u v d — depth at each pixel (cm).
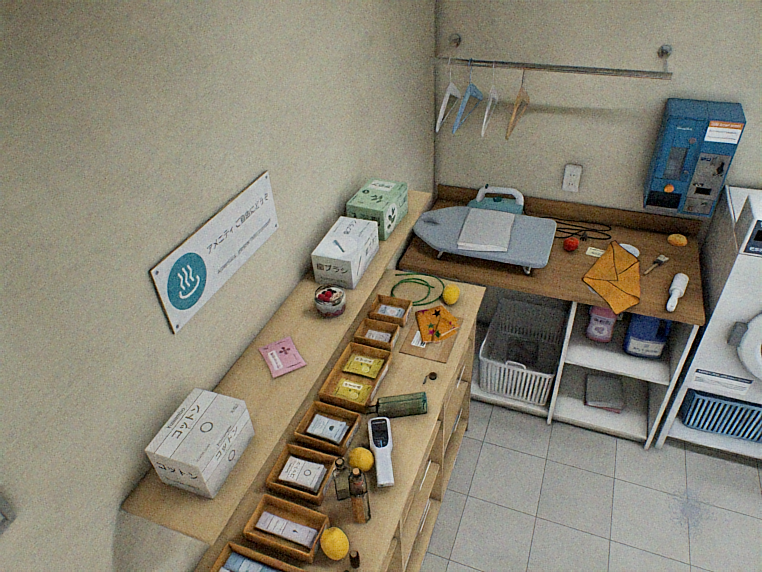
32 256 78.9
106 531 103.8
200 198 111.0
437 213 252.5
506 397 276.9
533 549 224.5
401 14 193.8
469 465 256.2
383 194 174.4
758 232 181.3
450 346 191.0
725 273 199.1
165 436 104.5
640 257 235.6
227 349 130.6
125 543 109.5
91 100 83.1
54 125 78.3
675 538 225.5
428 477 212.2
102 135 86.2
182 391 117.5
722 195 226.2
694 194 217.7
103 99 85.1
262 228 133.6
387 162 208.9
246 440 114.1
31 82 74.0
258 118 124.6
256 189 128.0
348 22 157.1
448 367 183.9
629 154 236.1
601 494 242.1
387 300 208.8
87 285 88.9
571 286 222.3
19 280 77.7
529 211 267.6
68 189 82.3
